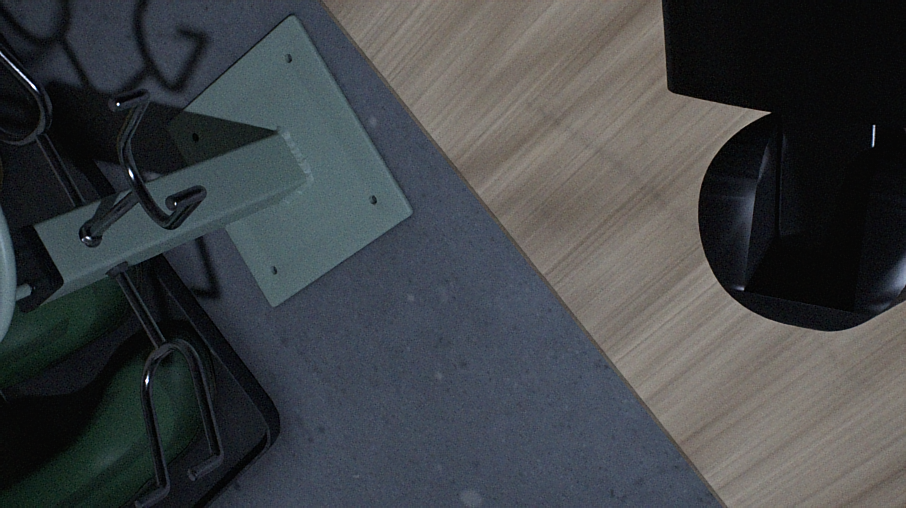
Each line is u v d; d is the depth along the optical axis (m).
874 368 0.143
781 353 0.148
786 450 0.151
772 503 0.154
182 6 1.260
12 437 1.549
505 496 1.229
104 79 1.343
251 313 1.328
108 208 1.057
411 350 1.236
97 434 1.354
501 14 0.154
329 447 1.326
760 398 0.151
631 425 1.135
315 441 1.334
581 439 1.166
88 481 1.344
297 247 1.264
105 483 1.357
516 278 1.153
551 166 0.157
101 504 1.385
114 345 1.440
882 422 0.144
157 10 1.278
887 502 0.146
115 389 1.357
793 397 0.149
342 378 1.290
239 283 1.325
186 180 1.126
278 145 1.220
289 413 1.341
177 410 1.333
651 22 0.145
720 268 0.054
